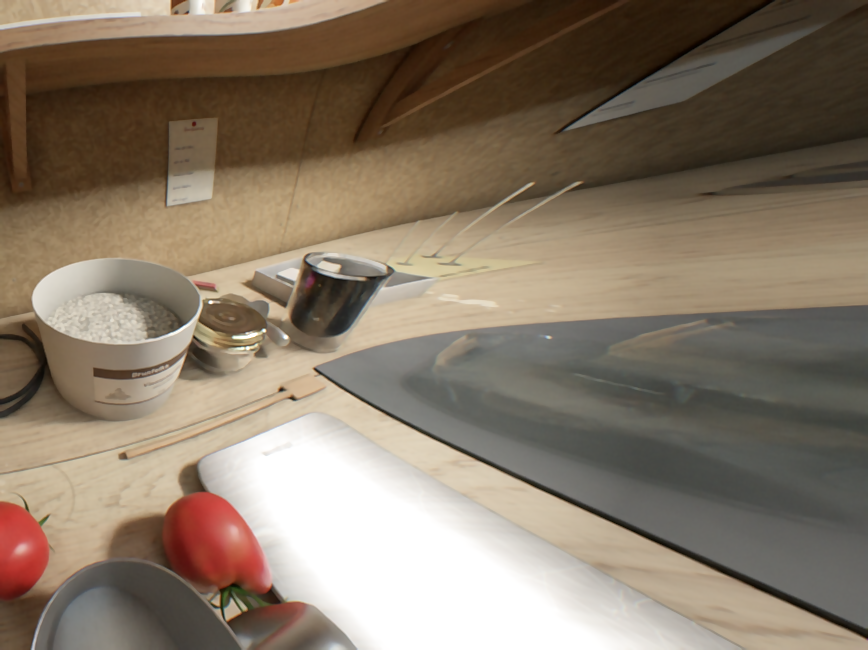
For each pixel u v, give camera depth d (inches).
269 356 11.33
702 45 16.03
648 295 10.87
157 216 17.60
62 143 14.90
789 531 5.96
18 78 8.99
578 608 4.76
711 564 5.60
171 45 8.25
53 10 11.60
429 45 13.33
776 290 10.73
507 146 17.73
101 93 13.77
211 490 6.78
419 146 16.84
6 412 11.87
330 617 4.48
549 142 17.99
